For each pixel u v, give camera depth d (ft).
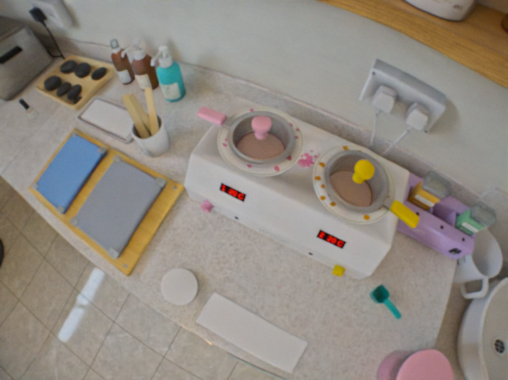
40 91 2.255
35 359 3.550
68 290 4.169
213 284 1.605
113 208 1.694
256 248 1.708
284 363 1.405
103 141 2.039
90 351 3.725
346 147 1.590
